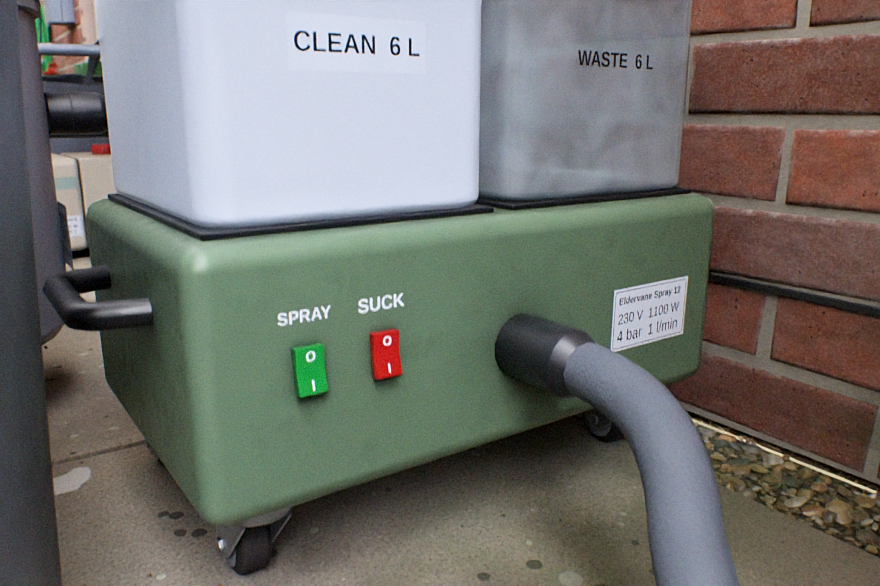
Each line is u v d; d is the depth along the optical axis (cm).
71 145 176.6
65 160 149.1
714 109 68.7
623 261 55.2
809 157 61.9
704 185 71.0
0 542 28.2
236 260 37.8
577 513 57.2
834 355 62.7
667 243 57.8
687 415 38.4
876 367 59.9
